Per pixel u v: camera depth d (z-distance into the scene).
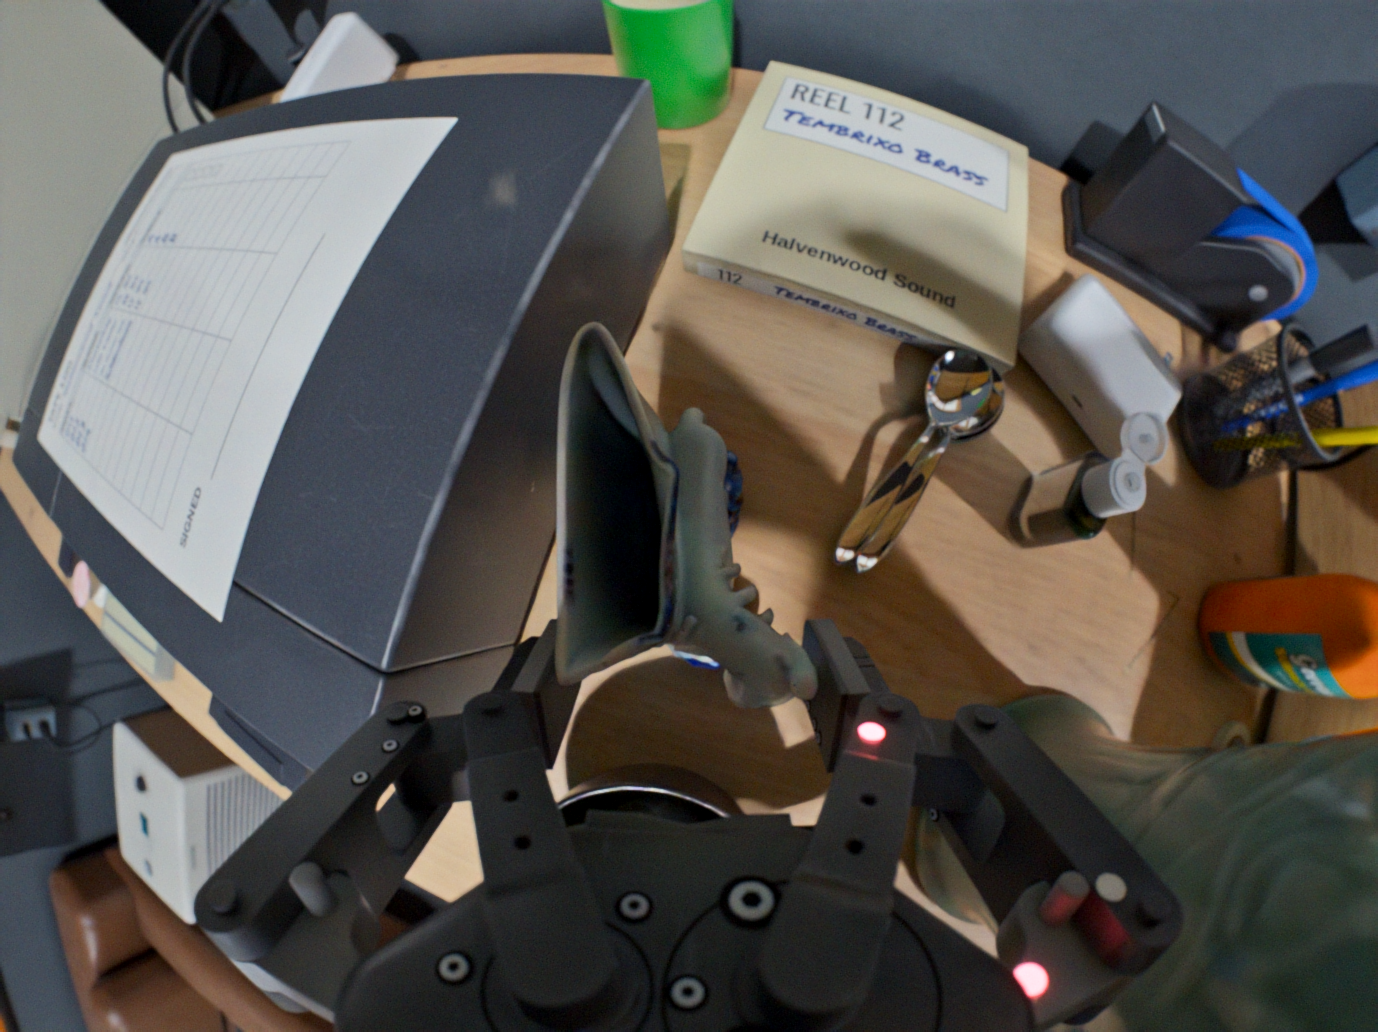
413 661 0.148
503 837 0.057
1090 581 0.227
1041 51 0.187
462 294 0.147
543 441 0.195
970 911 0.182
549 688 0.107
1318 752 0.053
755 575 0.246
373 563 0.138
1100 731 0.183
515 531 0.198
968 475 0.241
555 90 0.157
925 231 0.238
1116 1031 0.052
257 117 0.184
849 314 0.249
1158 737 0.209
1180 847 0.076
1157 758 0.122
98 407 0.167
